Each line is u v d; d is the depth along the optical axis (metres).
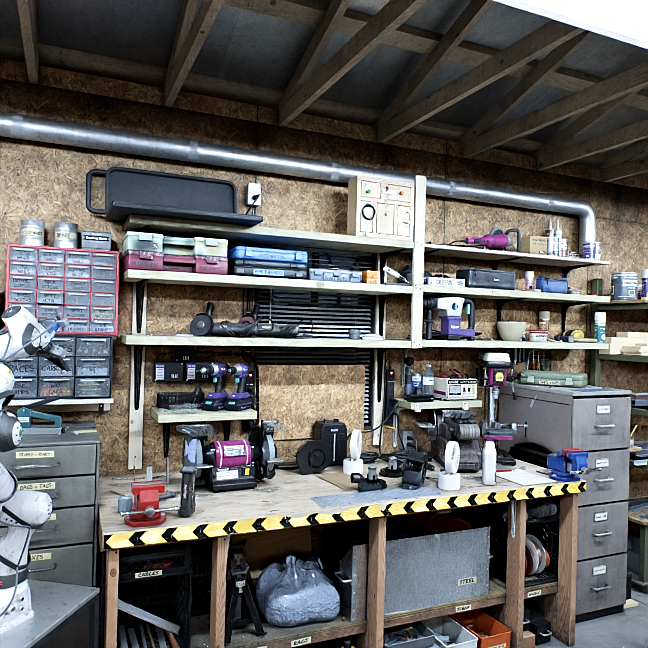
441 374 3.492
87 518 2.266
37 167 2.694
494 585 3.004
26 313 1.985
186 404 2.937
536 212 3.894
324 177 3.166
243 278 2.774
